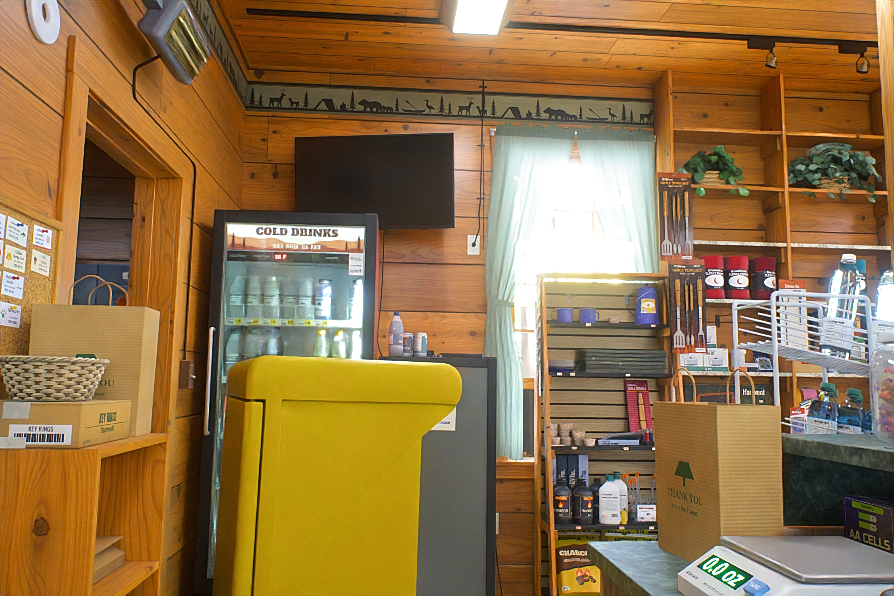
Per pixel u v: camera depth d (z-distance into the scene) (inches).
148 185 112.57
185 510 122.25
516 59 159.77
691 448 54.00
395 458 90.23
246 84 163.03
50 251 71.17
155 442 65.94
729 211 169.07
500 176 163.61
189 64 97.78
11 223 63.74
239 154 157.69
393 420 90.66
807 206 170.76
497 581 155.49
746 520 50.33
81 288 140.56
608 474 155.58
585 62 160.78
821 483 62.83
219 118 139.26
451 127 166.71
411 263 162.21
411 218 152.50
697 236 167.72
